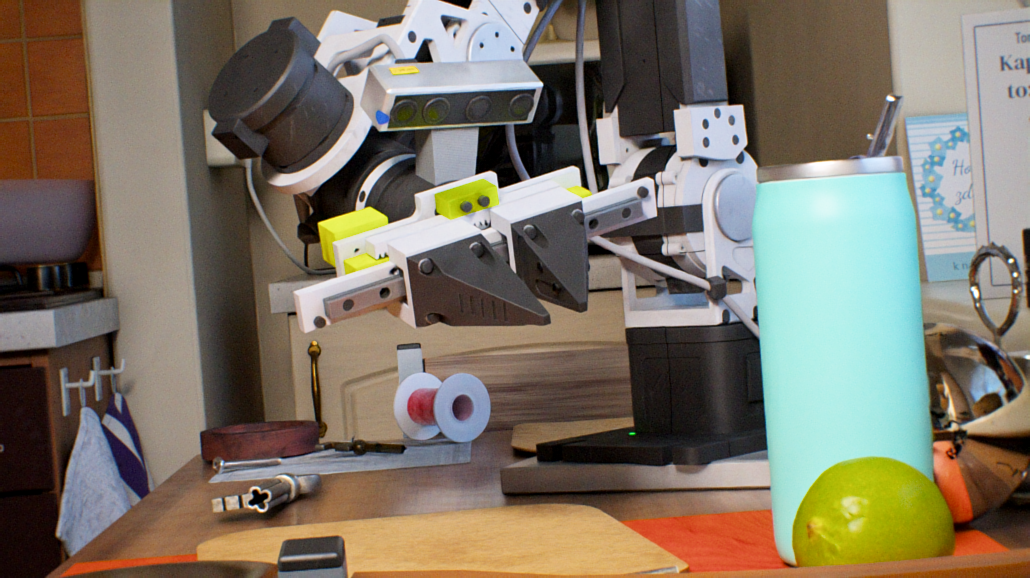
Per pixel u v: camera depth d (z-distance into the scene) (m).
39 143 2.853
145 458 2.674
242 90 1.154
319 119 1.155
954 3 1.965
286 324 3.349
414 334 2.788
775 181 0.992
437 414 1.676
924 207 1.941
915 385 0.988
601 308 2.789
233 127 1.140
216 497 1.336
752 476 1.297
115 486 2.349
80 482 2.335
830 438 0.979
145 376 2.671
